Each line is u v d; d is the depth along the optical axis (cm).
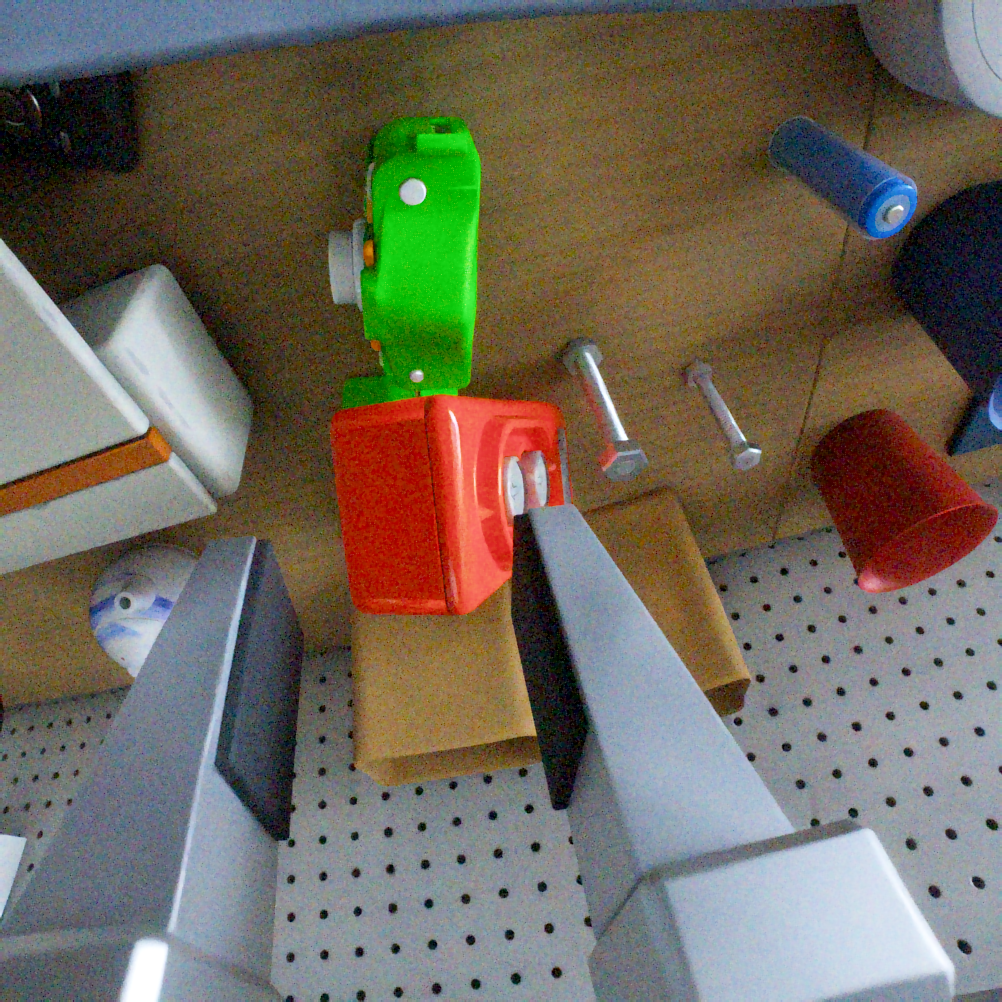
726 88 19.1
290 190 20.2
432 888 34.7
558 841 35.0
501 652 33.1
